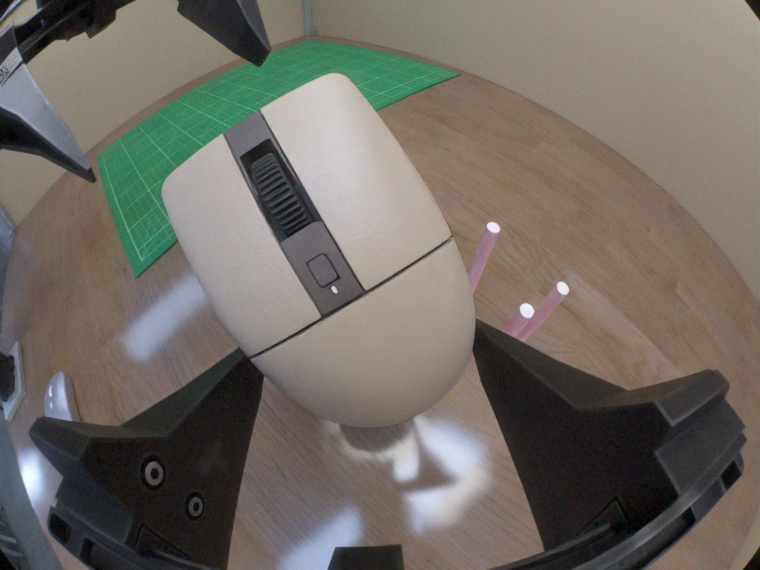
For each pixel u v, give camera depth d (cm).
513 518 15.9
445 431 19.6
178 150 37.6
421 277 7.2
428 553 14.9
